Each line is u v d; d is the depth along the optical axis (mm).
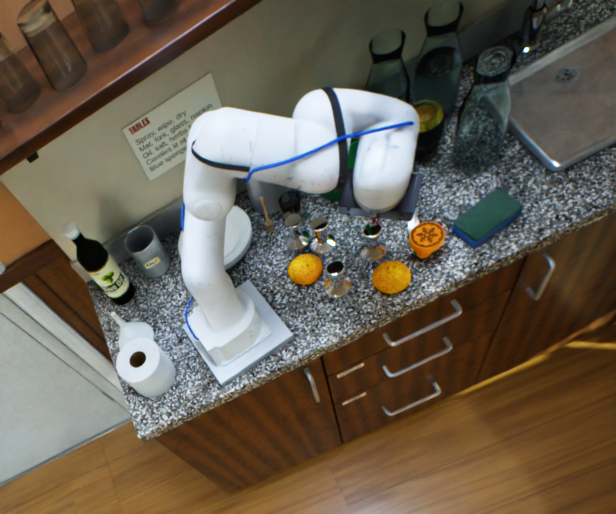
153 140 1124
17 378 1782
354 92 664
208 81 1050
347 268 1140
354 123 688
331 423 1596
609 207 985
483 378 1684
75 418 2142
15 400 1892
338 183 696
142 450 2223
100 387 1973
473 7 1095
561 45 1095
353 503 1837
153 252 1250
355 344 1187
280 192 1205
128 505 2166
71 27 866
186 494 2084
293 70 1089
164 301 1299
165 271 1320
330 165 675
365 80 1163
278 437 1555
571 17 1127
